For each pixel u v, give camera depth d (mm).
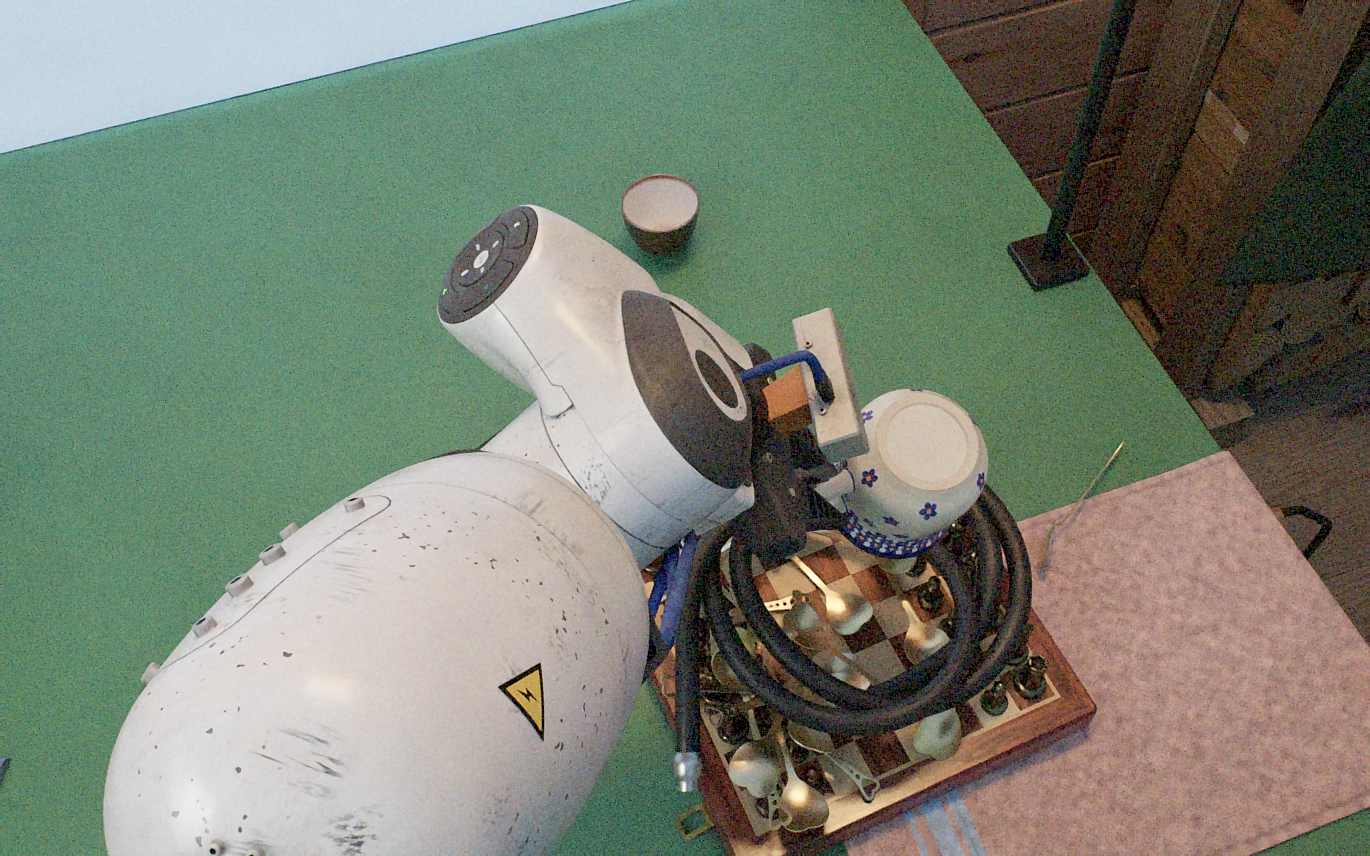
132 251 1312
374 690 267
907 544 863
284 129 1412
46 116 1383
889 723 891
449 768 268
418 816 262
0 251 1315
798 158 1369
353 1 1402
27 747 1009
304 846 256
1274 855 942
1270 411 2265
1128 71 2072
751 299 1258
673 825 963
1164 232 2132
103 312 1265
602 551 369
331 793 257
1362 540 2114
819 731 932
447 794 266
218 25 1369
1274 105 1712
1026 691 973
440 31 1470
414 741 265
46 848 963
